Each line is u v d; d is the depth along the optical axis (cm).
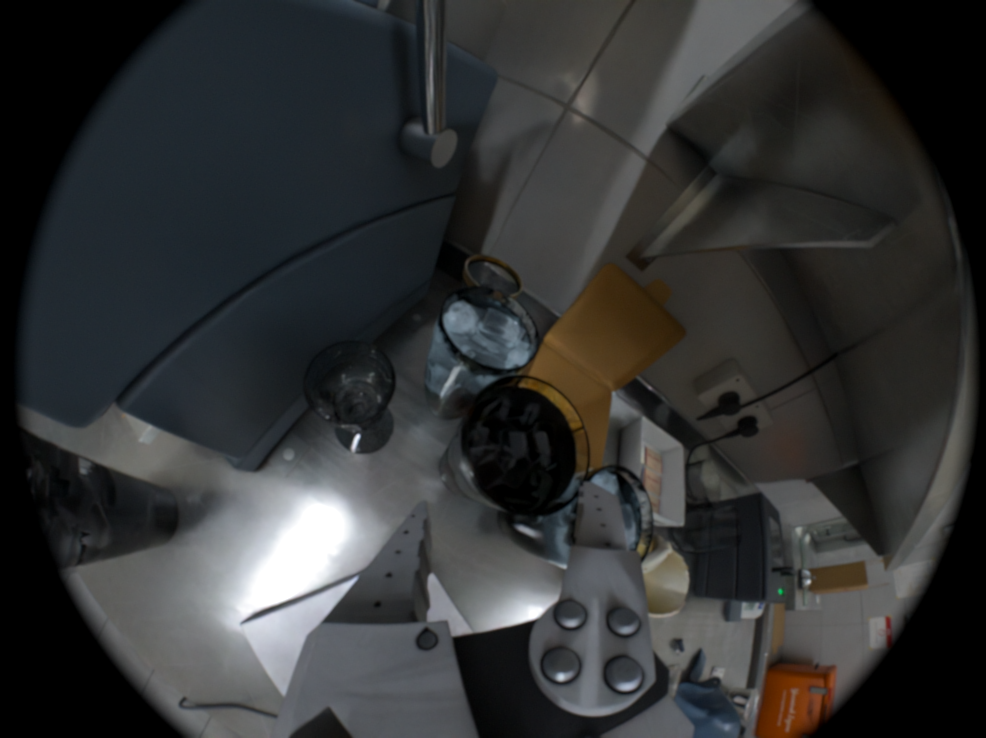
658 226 22.6
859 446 18.0
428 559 6.8
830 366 19.6
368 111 7.8
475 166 27.1
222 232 5.8
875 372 7.2
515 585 20.4
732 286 23.2
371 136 9.2
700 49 8.2
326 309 16.0
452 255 36.5
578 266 32.1
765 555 19.8
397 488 21.4
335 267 14.2
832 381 20.3
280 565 13.1
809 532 52.2
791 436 30.6
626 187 22.2
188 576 8.0
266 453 16.5
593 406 32.9
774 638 50.6
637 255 26.2
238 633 7.9
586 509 7.8
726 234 11.6
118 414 9.1
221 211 5.3
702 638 21.7
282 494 16.3
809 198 5.4
